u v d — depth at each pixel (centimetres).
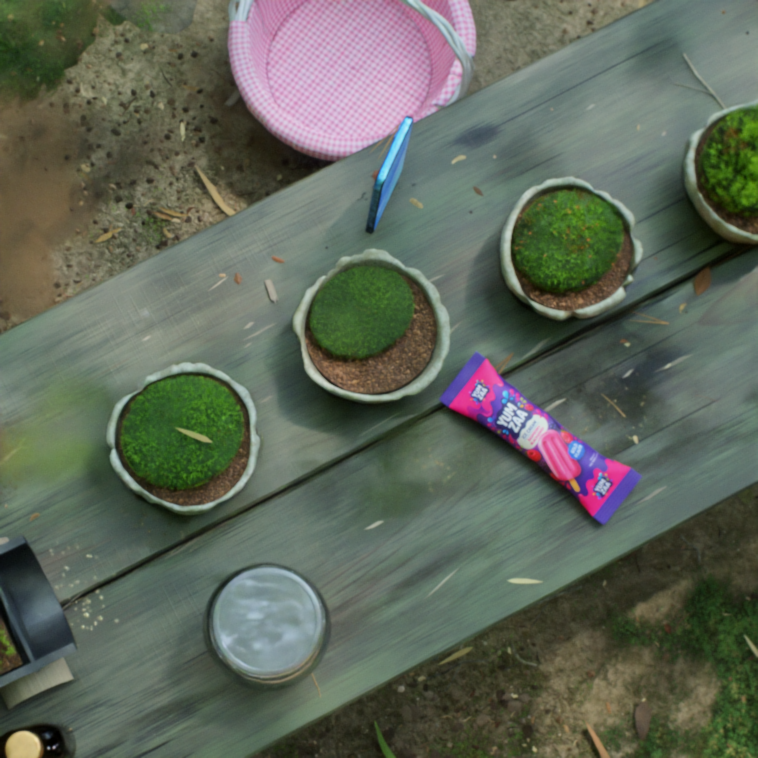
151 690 171.5
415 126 180.5
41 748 157.5
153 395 167.6
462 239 178.6
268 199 179.3
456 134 180.4
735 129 170.2
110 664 171.9
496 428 173.0
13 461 175.0
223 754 170.5
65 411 175.8
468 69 212.7
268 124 219.7
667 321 177.2
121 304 177.6
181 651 172.1
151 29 234.9
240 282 177.8
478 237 178.6
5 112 232.8
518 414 172.3
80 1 235.5
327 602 172.8
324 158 221.0
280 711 171.1
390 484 174.7
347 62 231.2
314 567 173.4
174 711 171.1
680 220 178.8
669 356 176.6
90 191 231.2
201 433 166.6
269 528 174.0
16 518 174.1
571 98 180.9
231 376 176.4
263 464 174.9
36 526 174.0
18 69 234.0
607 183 179.5
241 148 232.5
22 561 168.4
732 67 181.4
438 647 172.1
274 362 176.6
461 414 175.8
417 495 174.5
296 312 170.1
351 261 171.7
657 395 176.0
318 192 179.4
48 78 233.8
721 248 178.3
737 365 176.5
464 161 179.9
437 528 173.9
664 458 175.0
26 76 233.9
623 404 175.8
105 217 231.1
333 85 230.7
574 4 235.5
